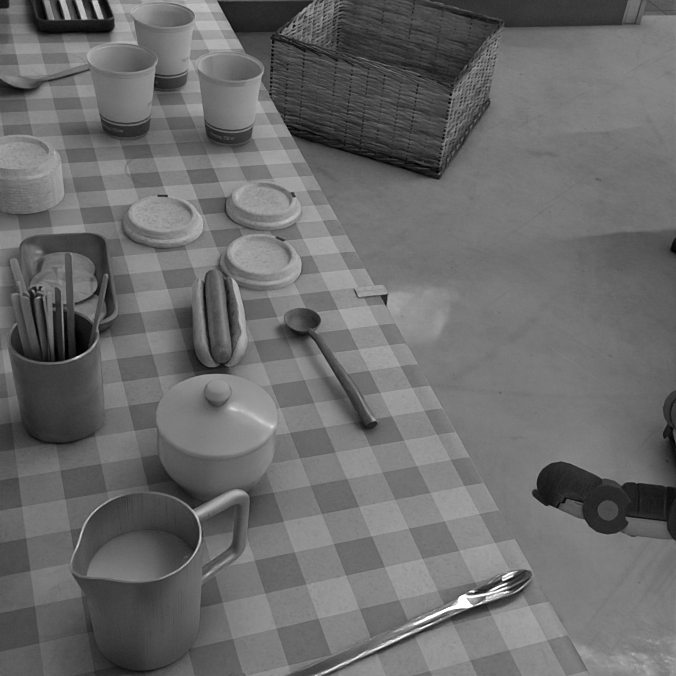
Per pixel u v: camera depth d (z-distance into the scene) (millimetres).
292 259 1047
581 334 2281
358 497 836
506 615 768
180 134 1238
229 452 757
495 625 759
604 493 486
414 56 3057
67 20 1388
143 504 681
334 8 2983
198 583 670
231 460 761
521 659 740
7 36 1370
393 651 730
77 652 695
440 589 777
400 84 2585
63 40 1384
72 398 805
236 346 903
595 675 1611
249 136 1241
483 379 2117
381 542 804
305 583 764
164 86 1308
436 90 2562
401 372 962
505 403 2070
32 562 744
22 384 795
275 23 3257
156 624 653
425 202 2613
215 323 920
